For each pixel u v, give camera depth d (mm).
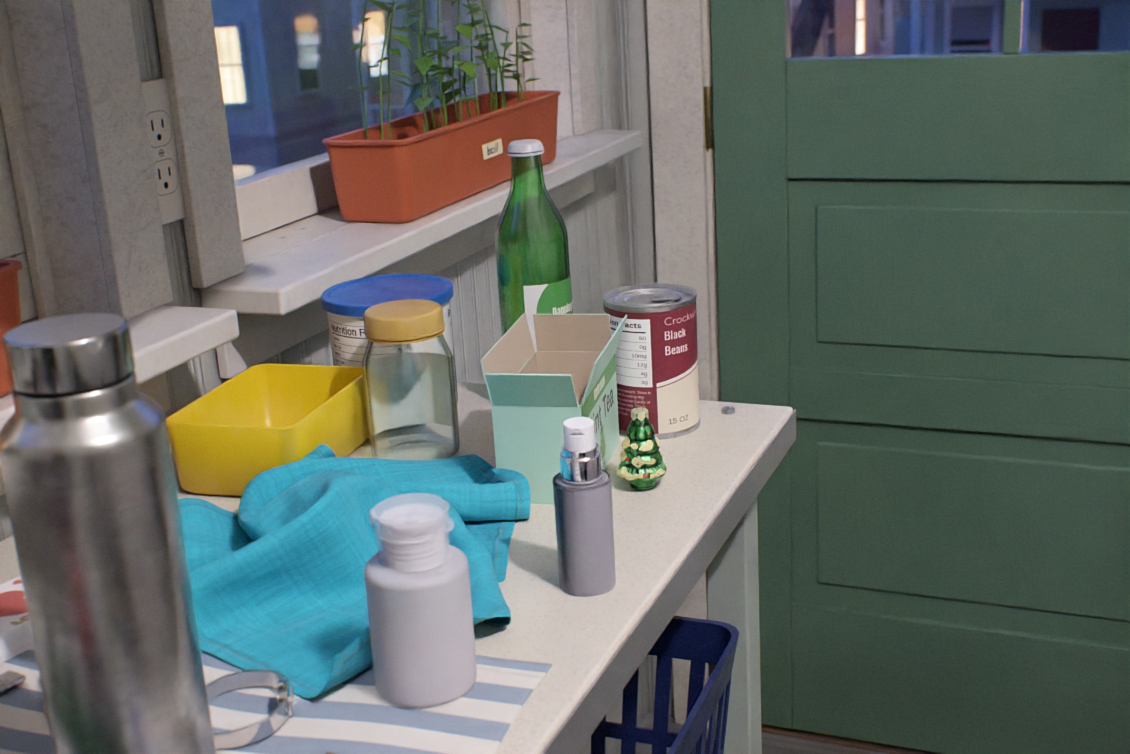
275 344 1277
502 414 984
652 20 2013
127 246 1080
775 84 1994
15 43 1046
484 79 1952
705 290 2106
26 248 1083
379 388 1068
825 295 2064
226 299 1178
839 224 2024
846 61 1946
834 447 2130
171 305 1155
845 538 2168
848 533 2164
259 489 970
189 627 639
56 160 1064
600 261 2055
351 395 1101
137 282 1094
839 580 2194
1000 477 2043
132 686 617
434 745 705
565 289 1157
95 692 614
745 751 1232
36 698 775
